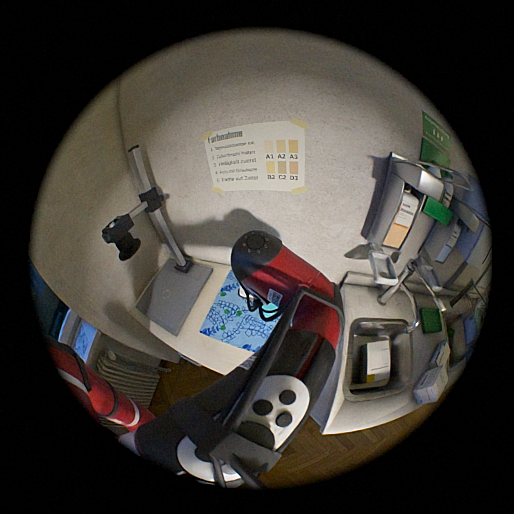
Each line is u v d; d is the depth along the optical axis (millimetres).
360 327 458
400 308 426
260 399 62
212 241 661
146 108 209
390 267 335
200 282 657
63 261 179
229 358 434
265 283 201
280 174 368
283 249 215
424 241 303
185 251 797
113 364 398
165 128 294
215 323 534
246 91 197
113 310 470
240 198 463
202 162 390
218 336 495
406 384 184
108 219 415
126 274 571
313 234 481
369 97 111
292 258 206
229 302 600
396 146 176
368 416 165
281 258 203
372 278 500
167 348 882
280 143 301
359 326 454
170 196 527
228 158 365
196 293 614
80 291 274
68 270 209
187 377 944
